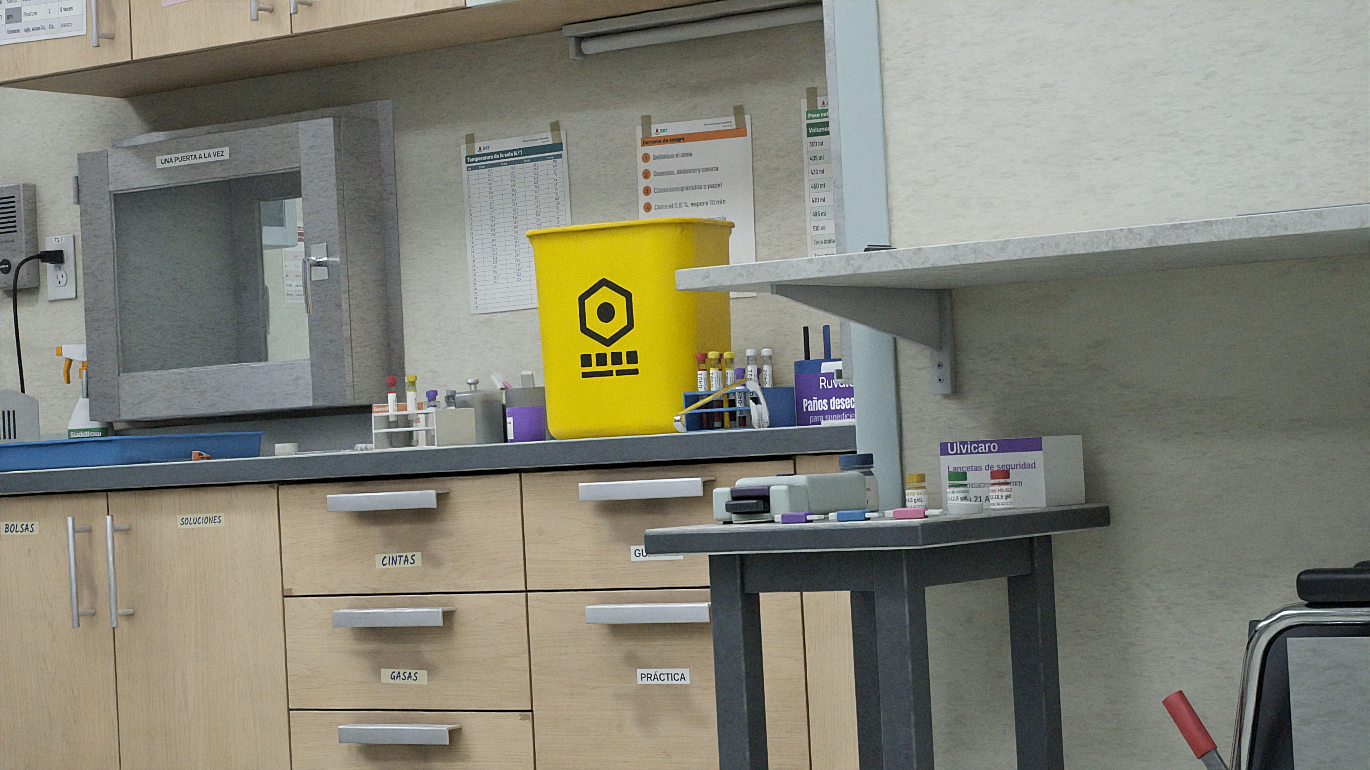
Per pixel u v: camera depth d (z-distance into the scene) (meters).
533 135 4.874
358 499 4.288
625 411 4.335
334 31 4.724
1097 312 3.079
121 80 5.165
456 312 4.971
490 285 4.927
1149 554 3.049
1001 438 3.144
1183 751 3.030
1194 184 3.016
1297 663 2.682
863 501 3.046
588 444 4.068
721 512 2.964
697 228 4.339
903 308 3.109
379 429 4.560
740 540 2.857
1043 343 3.115
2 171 5.582
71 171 5.479
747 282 2.890
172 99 5.334
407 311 5.031
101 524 4.629
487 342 4.935
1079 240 2.687
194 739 4.522
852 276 2.855
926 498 3.012
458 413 4.514
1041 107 3.113
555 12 4.644
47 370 5.520
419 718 4.272
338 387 4.963
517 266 4.895
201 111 5.294
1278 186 2.965
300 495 4.396
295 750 4.407
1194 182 3.016
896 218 3.214
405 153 5.030
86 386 5.292
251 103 5.226
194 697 4.521
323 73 5.131
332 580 4.363
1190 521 3.023
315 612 4.382
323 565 4.372
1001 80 3.140
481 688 4.208
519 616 4.168
